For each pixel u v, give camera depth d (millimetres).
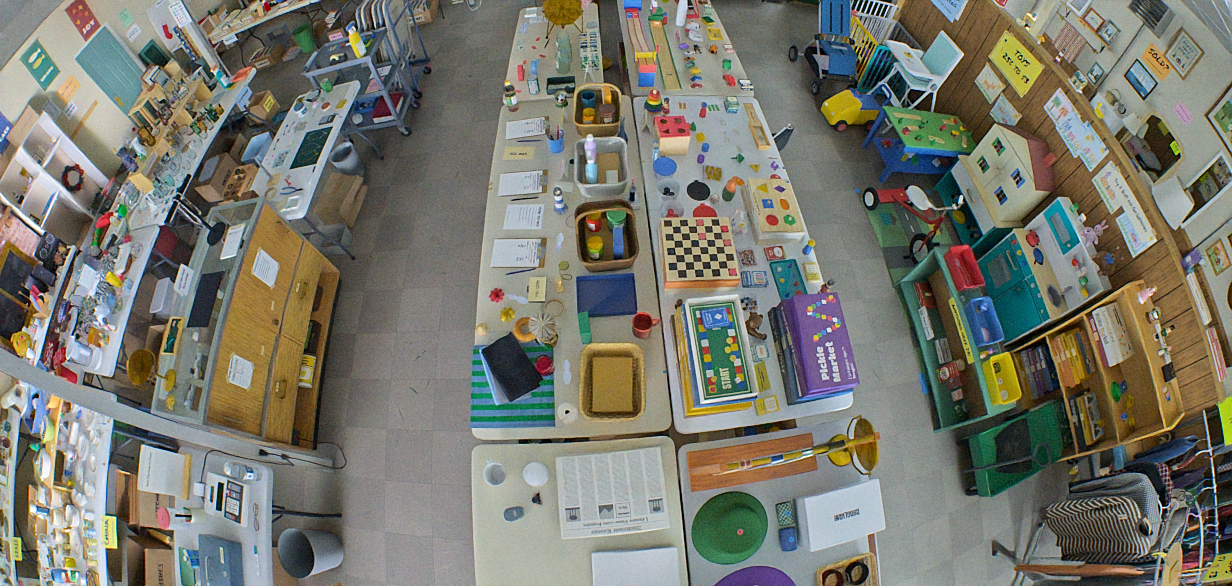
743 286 1757
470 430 2156
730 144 2166
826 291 1671
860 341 2416
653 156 2021
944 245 2772
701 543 1263
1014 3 3767
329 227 2781
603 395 1521
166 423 917
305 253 2116
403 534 1850
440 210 2851
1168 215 1101
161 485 1043
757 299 1742
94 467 1072
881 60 3380
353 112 3146
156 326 2081
